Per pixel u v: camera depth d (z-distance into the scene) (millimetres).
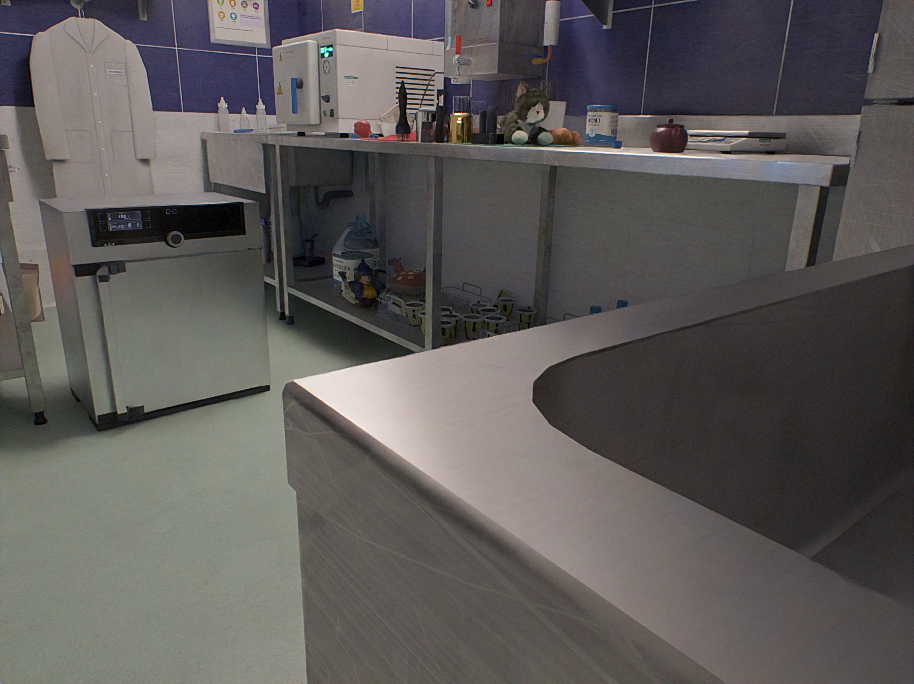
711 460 247
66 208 1952
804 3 1729
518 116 1960
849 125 1659
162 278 2088
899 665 79
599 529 105
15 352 2189
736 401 250
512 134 1971
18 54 3144
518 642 102
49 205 2026
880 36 1061
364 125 2436
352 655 160
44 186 3344
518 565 99
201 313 2197
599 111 2047
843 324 298
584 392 192
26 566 1449
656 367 212
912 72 1039
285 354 2836
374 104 2686
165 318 2126
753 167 1264
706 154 1548
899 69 1052
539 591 95
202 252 2150
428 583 121
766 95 1846
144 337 2098
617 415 204
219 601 1357
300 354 2840
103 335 2019
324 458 148
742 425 257
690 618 86
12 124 3199
